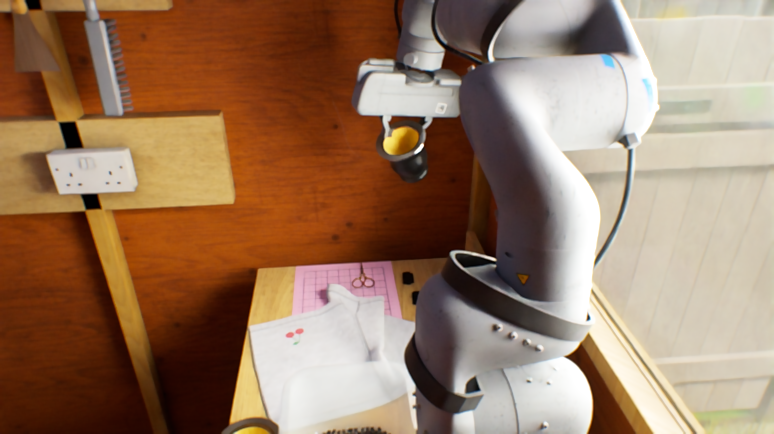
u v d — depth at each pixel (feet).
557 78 1.490
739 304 5.533
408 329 3.420
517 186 1.427
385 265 4.088
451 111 3.140
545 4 1.653
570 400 1.690
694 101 4.288
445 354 1.509
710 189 4.820
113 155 3.513
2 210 3.743
